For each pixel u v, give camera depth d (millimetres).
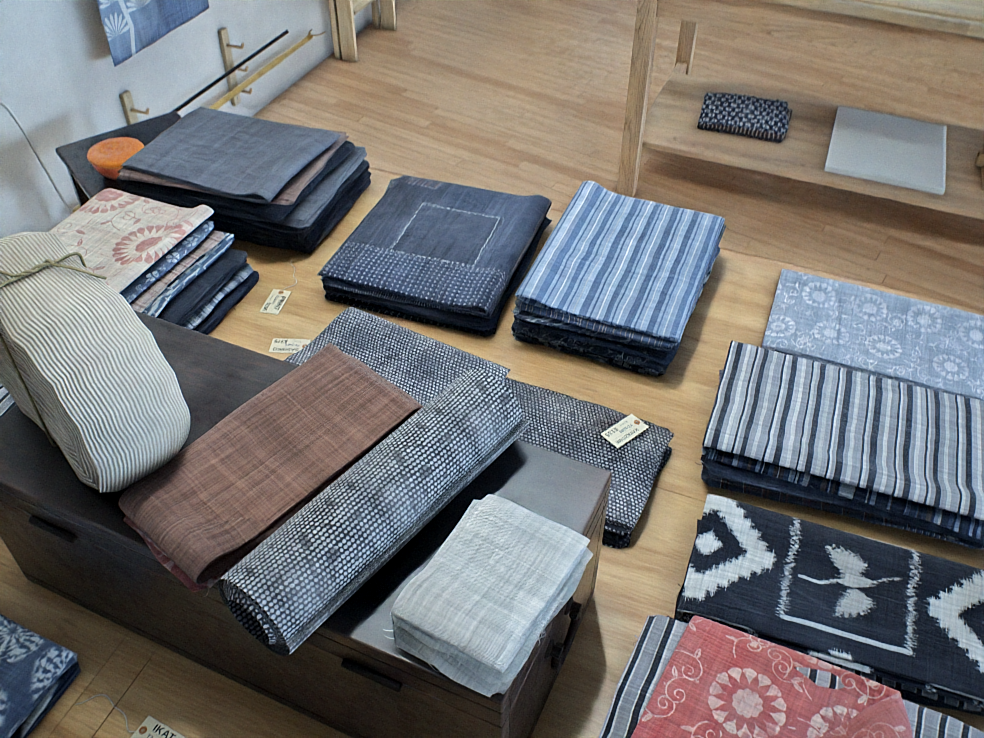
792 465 1131
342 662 814
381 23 4226
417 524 827
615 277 1381
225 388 1013
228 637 913
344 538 778
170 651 1021
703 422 1286
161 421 824
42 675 964
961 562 1111
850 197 3190
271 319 1449
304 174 1536
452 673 750
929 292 2795
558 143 3452
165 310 1370
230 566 829
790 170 2938
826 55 4062
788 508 1174
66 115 2714
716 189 3220
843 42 2555
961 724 873
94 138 2482
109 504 892
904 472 1125
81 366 777
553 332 1385
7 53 2451
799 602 1022
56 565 1004
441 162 3346
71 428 797
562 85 3812
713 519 1101
